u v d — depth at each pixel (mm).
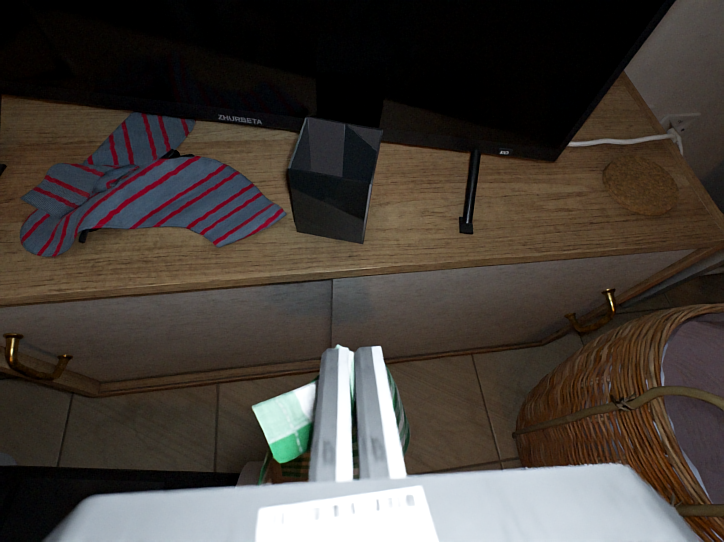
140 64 361
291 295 503
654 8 286
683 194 496
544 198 472
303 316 579
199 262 389
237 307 514
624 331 636
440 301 549
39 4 318
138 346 600
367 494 60
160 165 418
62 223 380
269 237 411
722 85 738
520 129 395
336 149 389
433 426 921
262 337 642
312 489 60
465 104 373
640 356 551
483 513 57
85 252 383
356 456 254
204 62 354
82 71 373
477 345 835
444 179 472
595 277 547
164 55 351
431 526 55
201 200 422
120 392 749
